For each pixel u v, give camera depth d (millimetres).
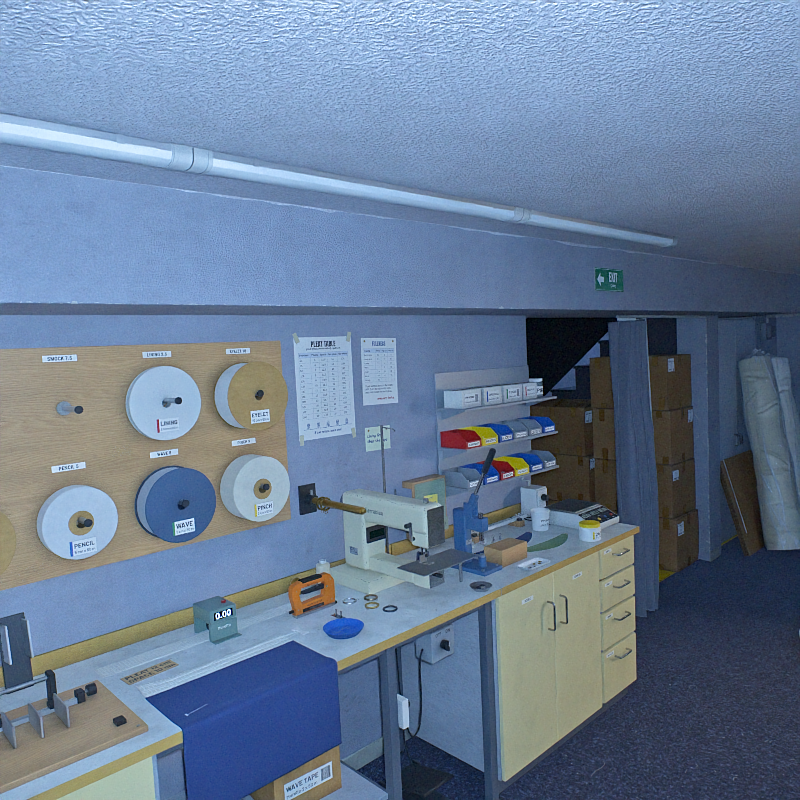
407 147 1627
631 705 3371
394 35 1042
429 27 1021
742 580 5005
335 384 2849
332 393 2838
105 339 2191
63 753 1594
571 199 2311
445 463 3304
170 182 1841
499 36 1061
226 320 2492
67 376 2084
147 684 1937
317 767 2278
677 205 2500
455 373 3343
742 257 4305
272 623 2367
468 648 2762
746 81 1296
